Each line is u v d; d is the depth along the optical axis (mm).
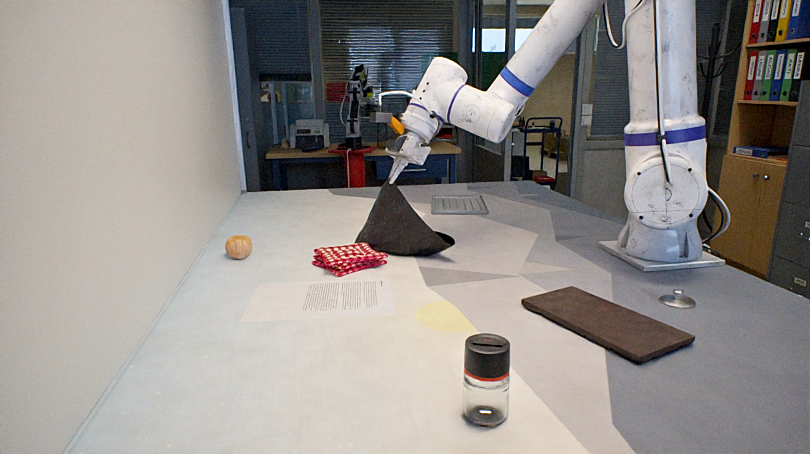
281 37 3900
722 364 847
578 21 1271
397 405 746
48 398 632
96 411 741
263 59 3924
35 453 598
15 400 566
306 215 1864
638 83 1108
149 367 856
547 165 9097
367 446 662
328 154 3538
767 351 887
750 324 986
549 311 1007
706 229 4654
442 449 655
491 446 660
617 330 926
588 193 4550
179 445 668
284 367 851
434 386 793
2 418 542
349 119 3358
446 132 3995
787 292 1135
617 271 1272
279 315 1045
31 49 640
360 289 1175
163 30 1217
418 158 1300
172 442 674
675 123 1077
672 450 650
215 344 931
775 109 3825
